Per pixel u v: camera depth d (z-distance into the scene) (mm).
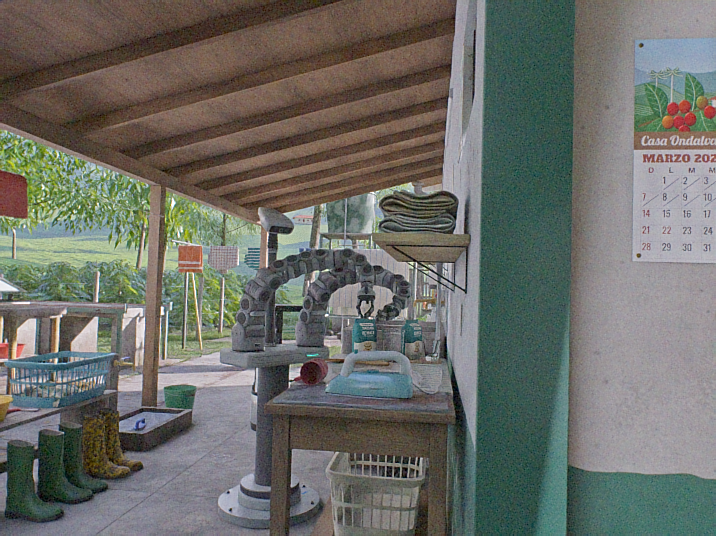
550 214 1060
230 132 4449
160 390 6056
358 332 2544
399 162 6982
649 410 1098
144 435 3850
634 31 1131
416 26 3537
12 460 2715
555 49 1071
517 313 1061
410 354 2604
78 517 2747
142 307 8429
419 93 4730
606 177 1126
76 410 3642
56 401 3157
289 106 4394
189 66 3419
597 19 1141
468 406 1462
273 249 3003
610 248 1120
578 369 1119
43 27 2725
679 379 1093
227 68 3550
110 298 12513
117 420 3497
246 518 2688
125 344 7430
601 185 1127
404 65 4092
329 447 1619
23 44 2828
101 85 3418
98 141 4270
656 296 1105
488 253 1072
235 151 5193
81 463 3125
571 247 1130
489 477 1055
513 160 1073
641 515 1092
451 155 3665
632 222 1116
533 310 1057
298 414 1594
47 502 2921
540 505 1041
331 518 2310
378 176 7194
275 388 2888
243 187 6555
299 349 2921
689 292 1097
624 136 1125
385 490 2588
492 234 1073
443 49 3963
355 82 4208
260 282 2713
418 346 2652
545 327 1053
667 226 1105
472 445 1296
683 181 1104
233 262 9265
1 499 2942
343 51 3613
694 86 1109
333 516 2157
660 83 1117
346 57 3609
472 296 1418
